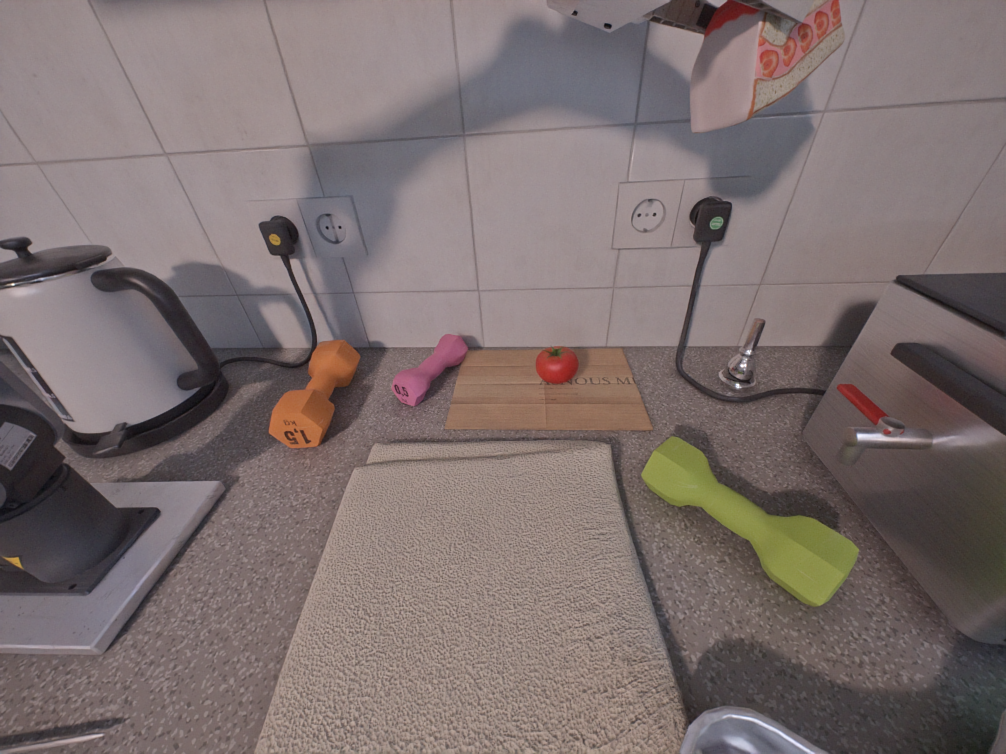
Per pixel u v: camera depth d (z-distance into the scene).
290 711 0.232
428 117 0.438
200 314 0.631
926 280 0.288
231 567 0.334
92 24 0.415
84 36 0.422
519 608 0.275
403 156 0.464
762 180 0.445
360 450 0.442
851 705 0.236
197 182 0.504
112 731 0.247
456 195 0.485
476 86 0.416
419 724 0.226
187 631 0.293
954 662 0.250
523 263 0.530
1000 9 0.348
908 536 0.286
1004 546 0.227
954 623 0.255
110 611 0.295
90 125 0.475
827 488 0.363
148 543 0.342
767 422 0.439
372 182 0.485
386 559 0.310
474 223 0.503
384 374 0.569
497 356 0.585
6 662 0.283
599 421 0.453
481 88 0.417
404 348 0.628
